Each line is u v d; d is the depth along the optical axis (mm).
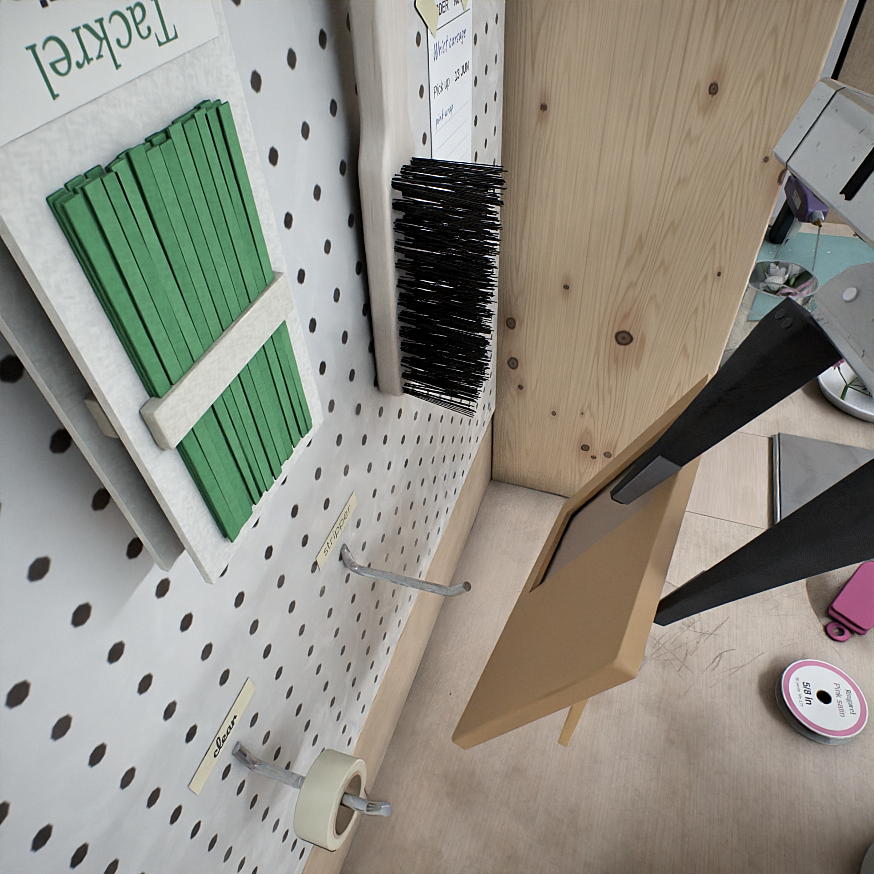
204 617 256
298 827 296
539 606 369
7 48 95
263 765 315
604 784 610
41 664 181
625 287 607
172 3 122
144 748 236
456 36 381
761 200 512
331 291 300
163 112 126
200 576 247
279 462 193
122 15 112
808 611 722
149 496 169
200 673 261
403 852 579
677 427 291
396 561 496
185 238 135
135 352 129
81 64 106
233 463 170
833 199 181
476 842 582
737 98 469
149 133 123
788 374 264
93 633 198
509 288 652
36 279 108
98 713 208
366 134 274
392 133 273
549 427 771
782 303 261
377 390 382
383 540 454
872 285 225
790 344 253
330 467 341
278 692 338
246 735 313
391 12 245
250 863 351
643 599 255
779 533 225
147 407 136
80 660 195
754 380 266
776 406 953
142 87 120
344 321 320
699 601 253
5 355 151
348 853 581
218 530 175
